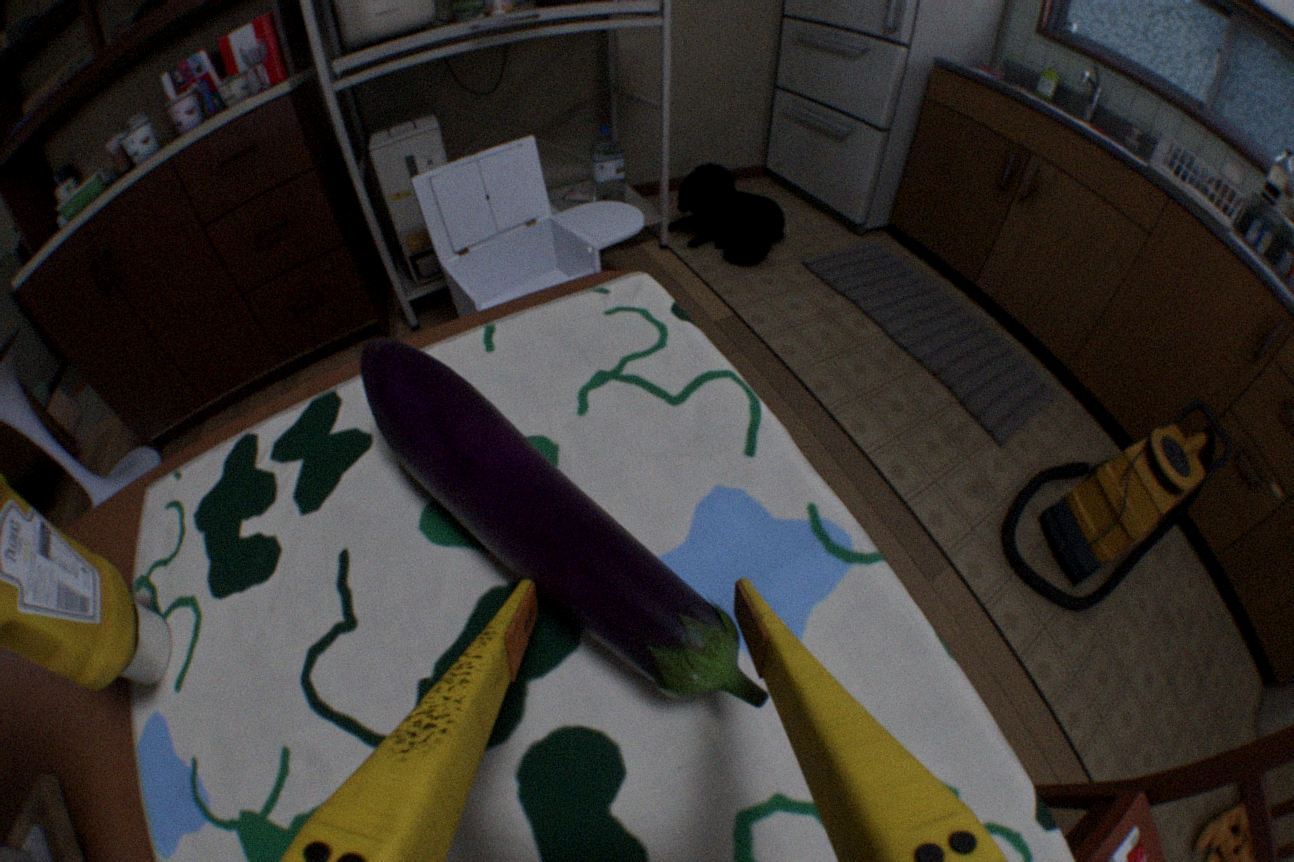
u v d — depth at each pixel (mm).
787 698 94
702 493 204
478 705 86
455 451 165
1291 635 382
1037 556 878
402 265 1338
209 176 671
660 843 121
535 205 1107
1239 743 407
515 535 151
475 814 123
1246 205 488
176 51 537
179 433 1092
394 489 203
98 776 81
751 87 1633
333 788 121
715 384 240
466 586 177
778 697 101
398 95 1101
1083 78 780
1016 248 1174
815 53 1354
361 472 209
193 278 805
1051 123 845
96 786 77
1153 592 770
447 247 1029
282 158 767
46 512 845
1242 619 613
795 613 171
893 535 934
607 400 236
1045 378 1242
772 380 1203
